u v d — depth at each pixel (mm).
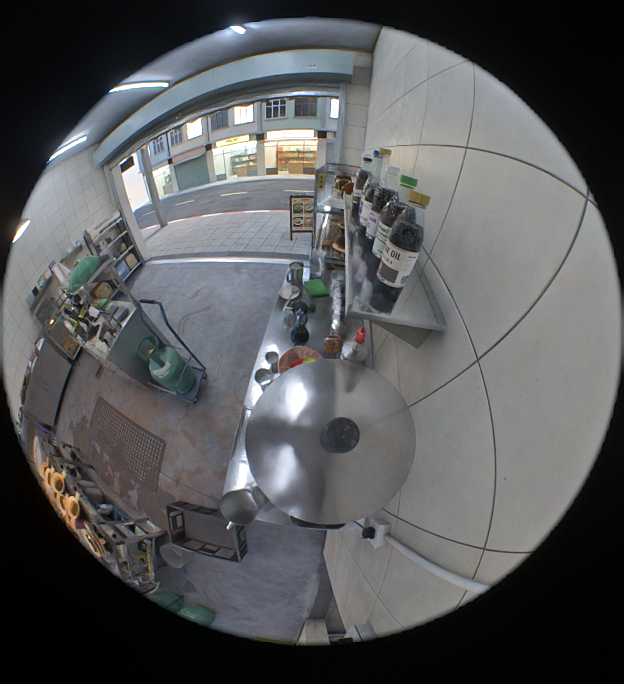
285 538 856
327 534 816
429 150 301
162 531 608
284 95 906
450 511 153
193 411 1452
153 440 1200
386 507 352
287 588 482
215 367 1748
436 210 344
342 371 287
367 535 285
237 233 3616
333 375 280
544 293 97
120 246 2392
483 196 175
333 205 1130
